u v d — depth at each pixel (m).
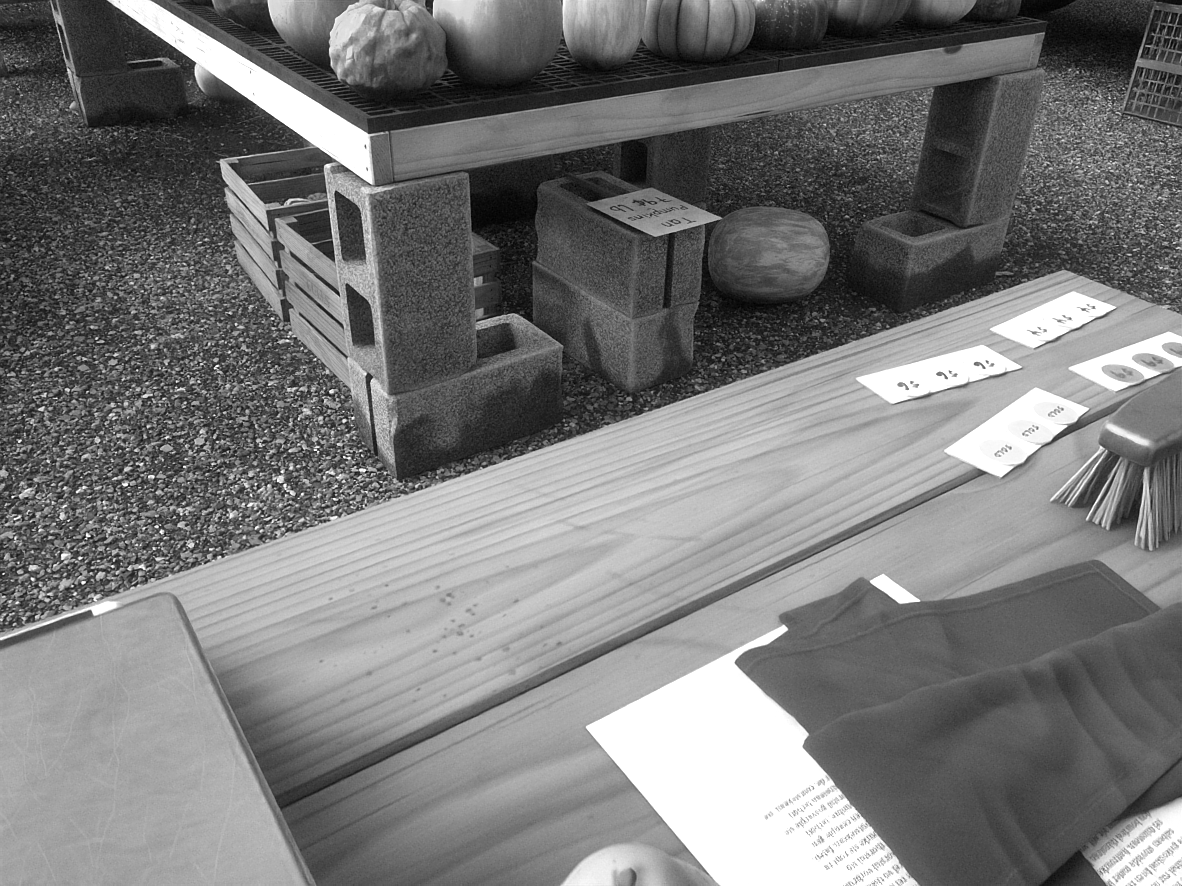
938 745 0.362
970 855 0.328
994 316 0.709
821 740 0.365
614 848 0.243
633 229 2.107
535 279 2.463
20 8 6.073
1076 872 0.336
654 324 2.230
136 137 3.875
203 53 2.337
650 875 0.232
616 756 0.376
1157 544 0.489
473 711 0.396
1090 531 0.500
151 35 5.512
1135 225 3.317
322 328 2.315
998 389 0.620
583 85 1.871
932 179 2.765
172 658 0.258
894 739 0.362
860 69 2.211
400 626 0.433
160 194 3.355
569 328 2.407
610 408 2.241
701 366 2.426
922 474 0.540
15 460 2.023
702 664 0.418
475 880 0.332
